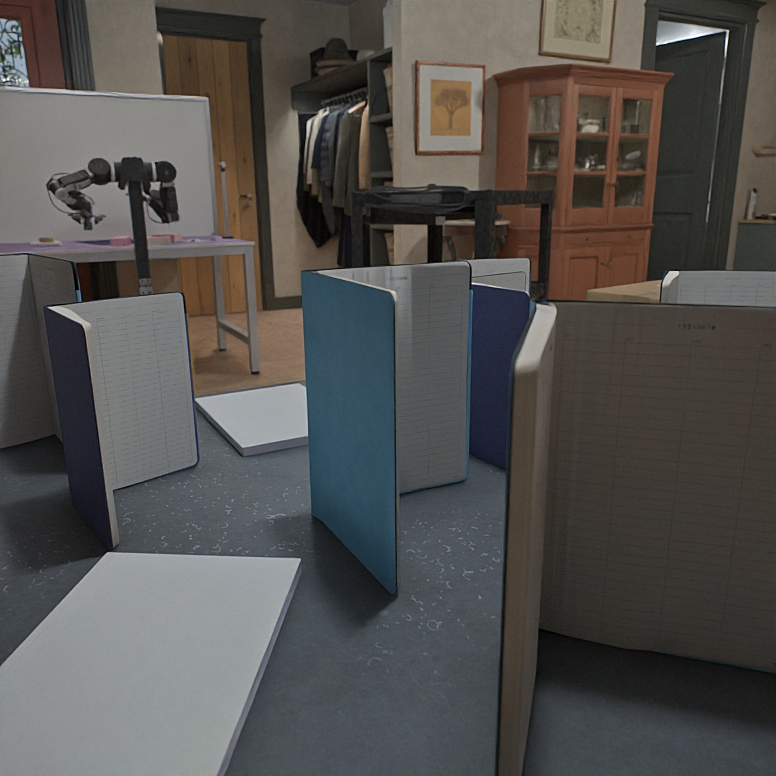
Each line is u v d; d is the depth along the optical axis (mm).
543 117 4804
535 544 303
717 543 380
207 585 467
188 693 365
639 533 391
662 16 5151
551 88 4310
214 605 444
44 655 397
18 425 762
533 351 260
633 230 4814
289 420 808
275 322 5872
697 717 359
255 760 335
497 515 586
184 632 417
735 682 384
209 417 837
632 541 394
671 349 361
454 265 595
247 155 6076
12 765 320
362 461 486
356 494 504
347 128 5465
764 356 348
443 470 642
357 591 476
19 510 607
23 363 754
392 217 2579
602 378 376
